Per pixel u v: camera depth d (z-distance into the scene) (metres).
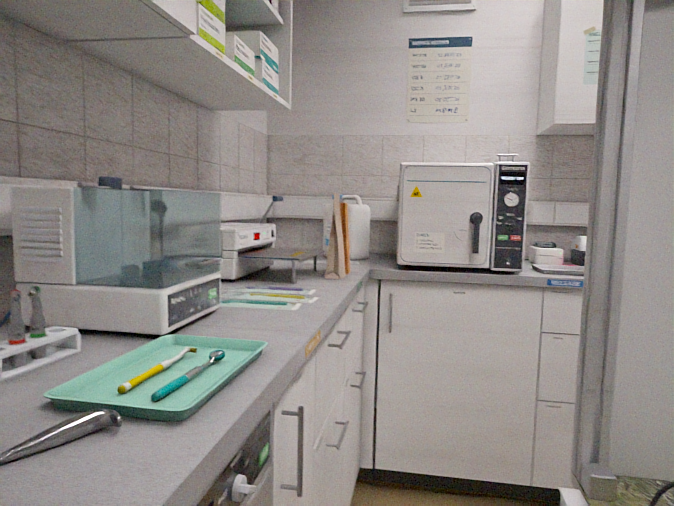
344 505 1.604
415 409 1.937
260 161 2.450
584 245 2.116
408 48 2.394
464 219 1.820
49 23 0.992
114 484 0.423
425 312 1.896
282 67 1.826
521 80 2.324
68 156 1.136
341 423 1.347
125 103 1.341
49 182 1.019
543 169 2.335
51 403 0.587
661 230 0.736
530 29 2.297
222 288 1.394
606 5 0.714
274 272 1.740
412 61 2.396
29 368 0.691
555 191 2.335
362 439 1.984
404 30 2.392
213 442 0.502
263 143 2.484
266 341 0.872
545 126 2.150
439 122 2.400
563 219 2.294
